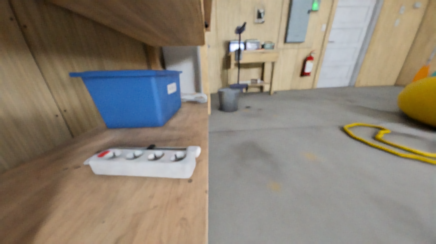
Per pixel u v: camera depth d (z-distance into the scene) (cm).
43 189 29.9
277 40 264.7
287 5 243.9
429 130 102.7
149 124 59.7
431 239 39.3
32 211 25.2
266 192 54.9
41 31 49.1
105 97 54.1
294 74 291.2
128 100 54.8
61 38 55.7
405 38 280.9
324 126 113.9
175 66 159.6
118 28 72.9
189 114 77.0
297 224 43.8
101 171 32.7
